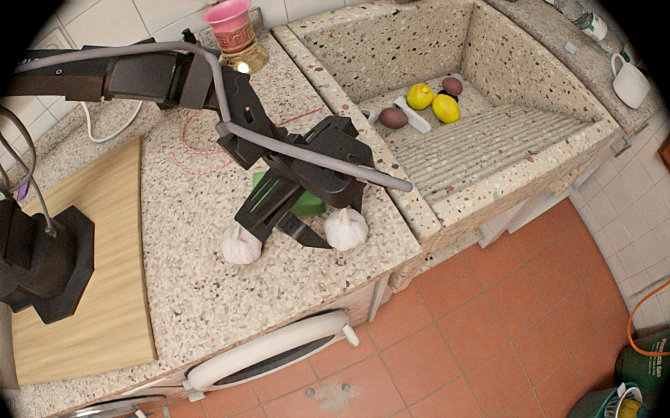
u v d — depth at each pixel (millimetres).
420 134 770
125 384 355
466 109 872
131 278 398
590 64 533
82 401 344
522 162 455
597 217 1204
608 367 1044
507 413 1057
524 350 1144
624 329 1093
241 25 448
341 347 1221
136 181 457
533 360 1123
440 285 1276
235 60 512
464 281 1273
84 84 164
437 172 561
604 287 1186
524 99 730
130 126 525
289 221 318
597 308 1157
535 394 1069
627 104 473
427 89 791
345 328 735
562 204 1359
